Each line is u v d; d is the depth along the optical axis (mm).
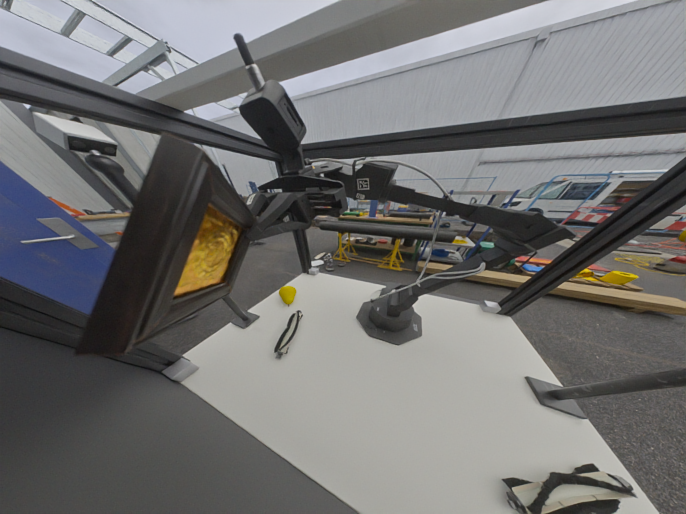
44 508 61
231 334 430
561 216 5682
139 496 82
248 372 339
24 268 713
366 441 245
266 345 399
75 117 2942
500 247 255
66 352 190
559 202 5474
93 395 140
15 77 141
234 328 449
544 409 283
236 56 151
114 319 57
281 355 358
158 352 299
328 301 565
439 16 109
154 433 135
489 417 272
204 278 110
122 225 1750
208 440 169
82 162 4062
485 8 104
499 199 6604
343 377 330
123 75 1995
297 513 133
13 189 631
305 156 402
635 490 206
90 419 113
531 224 186
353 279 717
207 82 175
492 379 329
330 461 226
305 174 185
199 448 148
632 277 1662
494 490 205
